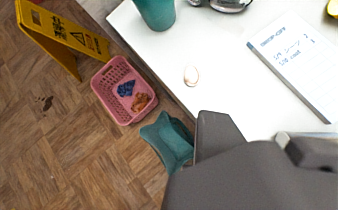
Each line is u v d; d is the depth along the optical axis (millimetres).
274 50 222
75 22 1459
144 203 1037
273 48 223
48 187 1201
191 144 798
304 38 217
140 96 1122
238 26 251
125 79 1232
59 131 1274
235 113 228
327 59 206
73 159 1202
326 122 199
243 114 225
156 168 1063
